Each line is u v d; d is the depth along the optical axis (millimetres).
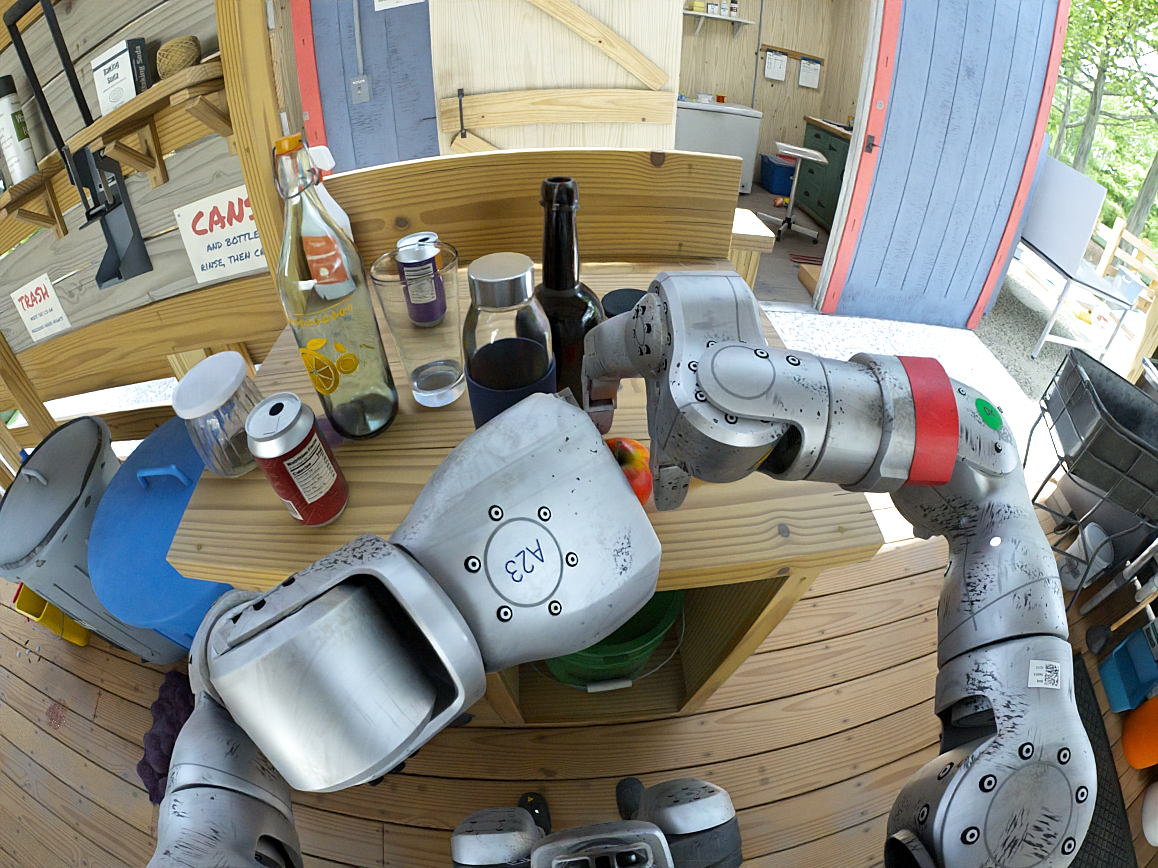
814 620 1251
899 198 1905
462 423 504
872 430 182
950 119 1530
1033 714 93
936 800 96
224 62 380
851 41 2807
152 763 695
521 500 144
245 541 388
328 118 1526
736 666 735
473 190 686
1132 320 3265
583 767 987
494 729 1051
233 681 80
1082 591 1153
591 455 167
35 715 677
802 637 1216
